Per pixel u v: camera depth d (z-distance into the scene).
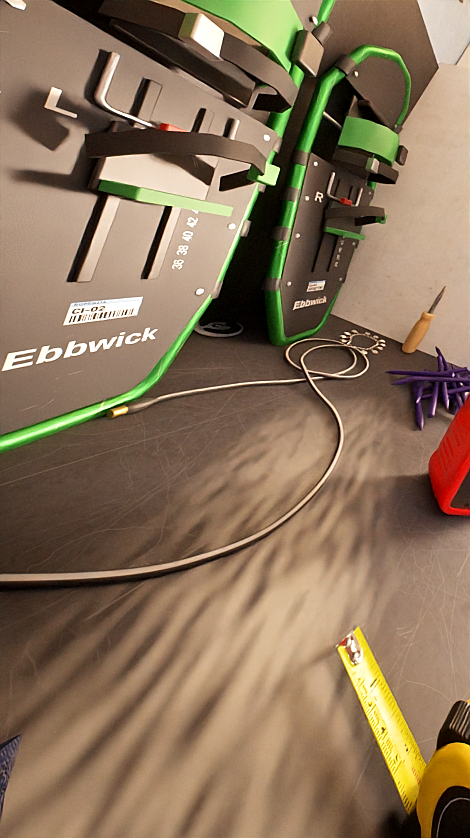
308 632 0.152
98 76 0.189
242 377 0.326
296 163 0.376
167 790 0.103
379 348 0.516
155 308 0.250
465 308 0.582
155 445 0.219
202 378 0.303
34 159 0.171
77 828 0.093
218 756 0.112
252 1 0.213
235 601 0.154
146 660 0.127
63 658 0.121
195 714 0.119
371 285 0.611
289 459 0.246
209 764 0.110
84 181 0.193
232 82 0.266
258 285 0.509
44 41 0.166
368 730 0.129
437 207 0.615
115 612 0.137
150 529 0.171
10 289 0.173
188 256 0.267
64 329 0.199
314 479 0.236
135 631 0.134
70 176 0.187
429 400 0.410
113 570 0.147
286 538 0.190
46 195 0.179
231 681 0.129
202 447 0.230
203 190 0.258
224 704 0.123
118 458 0.202
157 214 0.237
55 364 0.199
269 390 0.320
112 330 0.225
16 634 0.123
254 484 0.216
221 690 0.126
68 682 0.116
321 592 0.169
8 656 0.117
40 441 0.196
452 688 0.150
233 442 0.244
